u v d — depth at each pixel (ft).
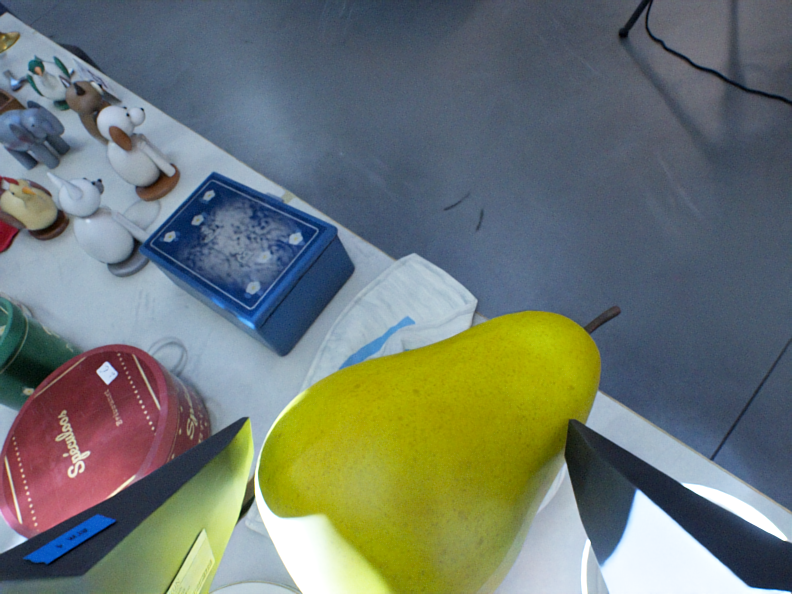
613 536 0.322
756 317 3.857
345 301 1.876
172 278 2.005
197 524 0.318
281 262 1.716
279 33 7.965
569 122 5.384
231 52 8.061
